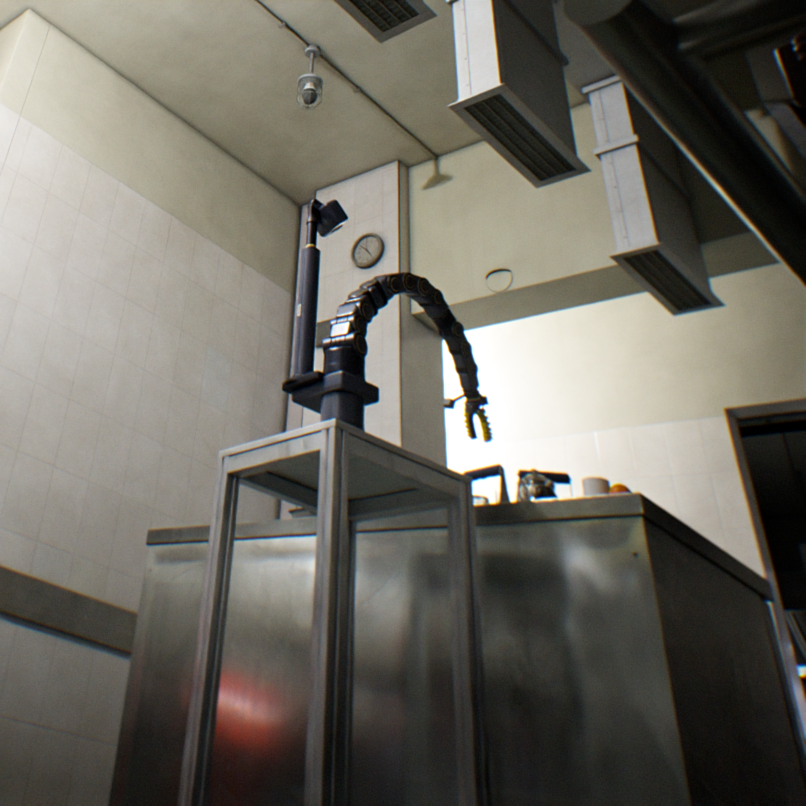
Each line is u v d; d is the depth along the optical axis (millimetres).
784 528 7299
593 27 288
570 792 1603
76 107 4677
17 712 3278
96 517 3825
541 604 1806
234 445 4555
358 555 2168
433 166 5100
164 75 4957
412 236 4934
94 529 3796
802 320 4947
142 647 2509
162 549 2651
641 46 291
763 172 332
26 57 4560
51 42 4729
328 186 5532
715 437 4955
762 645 1933
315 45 4559
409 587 2028
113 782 2336
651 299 5633
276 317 5175
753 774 1673
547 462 5566
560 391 5749
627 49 292
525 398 5899
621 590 1714
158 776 2247
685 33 293
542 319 6114
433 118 4855
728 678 1753
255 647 2241
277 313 5195
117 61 4931
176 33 4670
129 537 3904
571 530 1838
